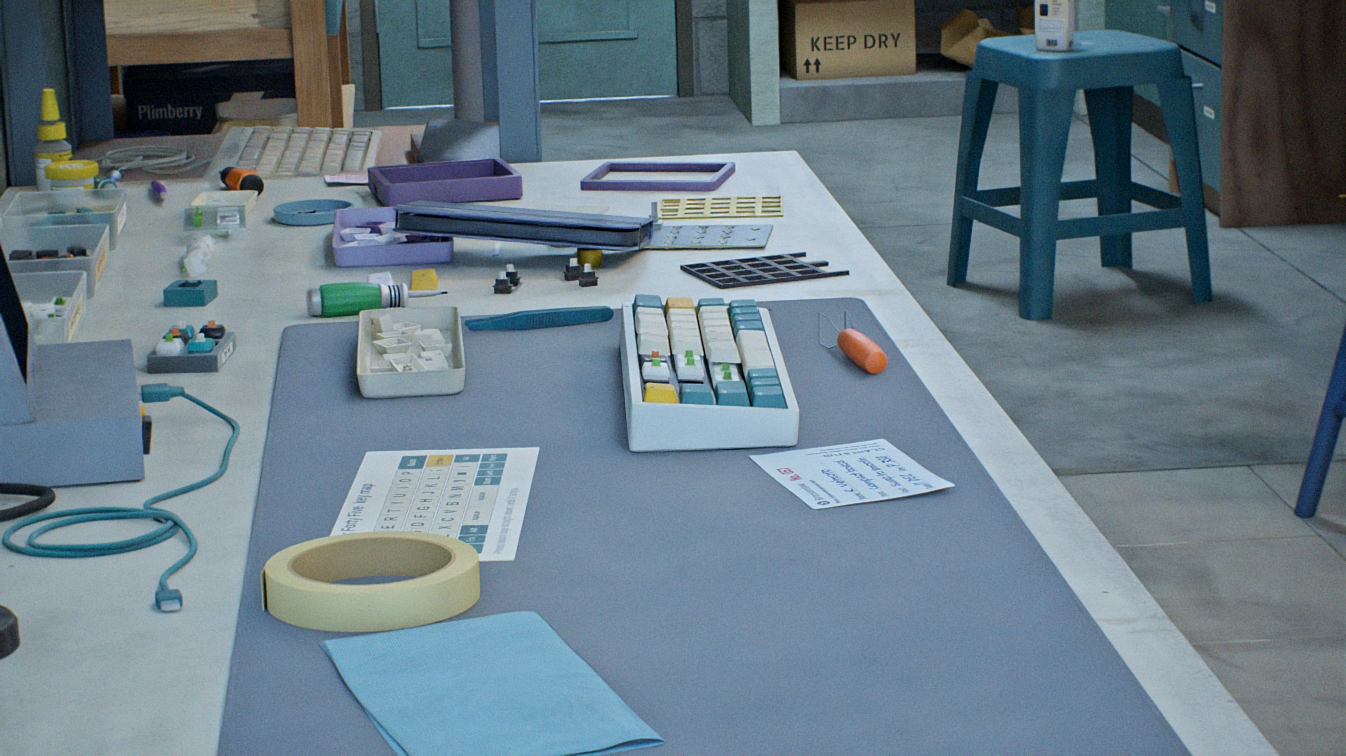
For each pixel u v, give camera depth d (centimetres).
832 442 163.7
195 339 186.8
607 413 171.5
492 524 150.6
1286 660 355.8
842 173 683.3
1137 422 463.1
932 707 123.1
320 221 231.5
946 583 139.0
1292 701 342.3
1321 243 589.6
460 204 219.2
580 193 241.3
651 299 185.1
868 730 120.8
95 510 156.0
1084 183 568.7
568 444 165.2
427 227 212.5
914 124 747.0
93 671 132.0
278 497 156.9
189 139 307.3
